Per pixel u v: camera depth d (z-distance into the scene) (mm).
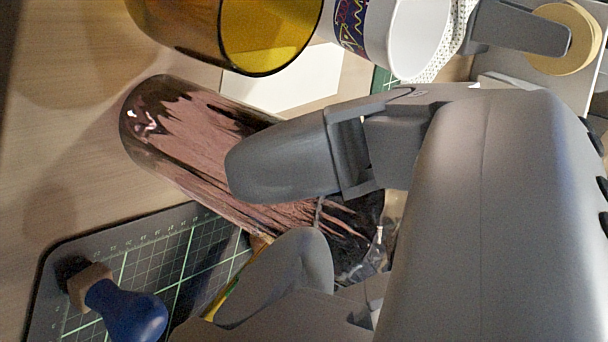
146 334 288
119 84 315
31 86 274
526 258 80
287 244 152
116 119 319
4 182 274
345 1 346
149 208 356
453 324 75
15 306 295
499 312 74
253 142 163
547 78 769
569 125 111
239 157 162
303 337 105
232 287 385
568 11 676
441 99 149
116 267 341
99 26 296
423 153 112
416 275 84
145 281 364
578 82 750
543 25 674
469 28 713
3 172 272
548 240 82
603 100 1862
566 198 87
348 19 345
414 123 145
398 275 87
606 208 95
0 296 286
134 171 339
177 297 393
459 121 118
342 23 349
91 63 298
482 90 149
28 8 264
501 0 775
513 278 78
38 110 280
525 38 684
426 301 79
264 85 421
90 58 297
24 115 274
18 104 271
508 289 77
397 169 152
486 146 104
